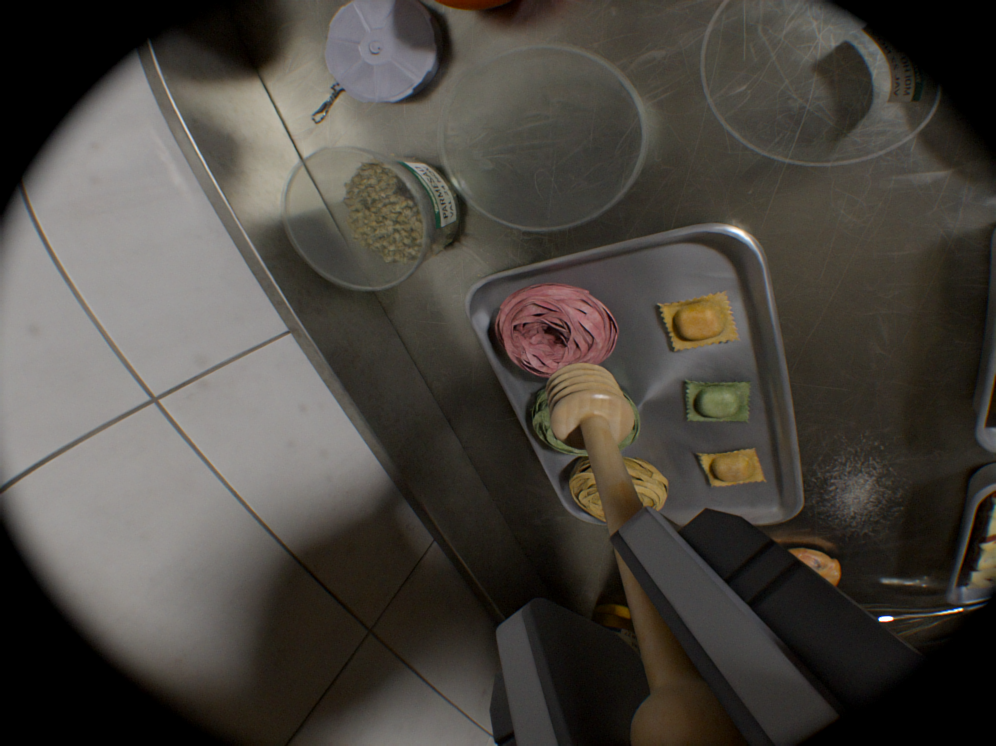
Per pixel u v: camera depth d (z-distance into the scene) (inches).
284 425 14.20
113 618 8.86
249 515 12.62
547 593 25.64
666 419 16.51
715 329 13.46
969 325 11.44
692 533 2.11
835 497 16.08
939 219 10.36
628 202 12.81
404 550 17.78
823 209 11.26
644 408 16.55
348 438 16.37
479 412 19.38
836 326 12.81
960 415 12.87
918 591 17.31
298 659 12.80
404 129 13.57
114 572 9.24
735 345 14.13
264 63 13.55
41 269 8.89
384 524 17.13
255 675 11.49
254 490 12.91
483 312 16.22
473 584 20.29
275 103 14.30
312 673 13.06
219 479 12.09
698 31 9.85
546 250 14.40
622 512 2.88
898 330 12.25
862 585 18.10
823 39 9.01
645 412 16.63
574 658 2.06
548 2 10.43
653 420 16.72
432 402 19.51
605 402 4.34
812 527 17.20
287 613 12.91
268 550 12.88
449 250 15.49
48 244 9.09
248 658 11.48
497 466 20.97
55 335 9.10
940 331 11.83
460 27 11.39
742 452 15.97
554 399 4.65
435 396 19.68
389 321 18.00
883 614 18.72
